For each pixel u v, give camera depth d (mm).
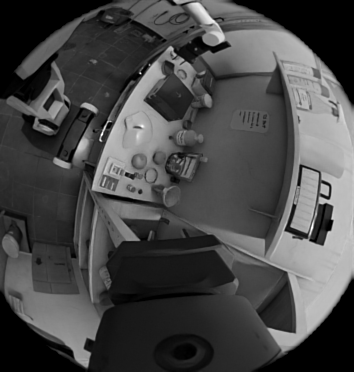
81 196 978
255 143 467
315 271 167
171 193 607
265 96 423
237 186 504
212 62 494
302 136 217
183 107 509
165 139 624
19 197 538
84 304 562
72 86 618
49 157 738
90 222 767
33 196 676
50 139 606
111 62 734
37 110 161
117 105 737
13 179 453
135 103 449
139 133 467
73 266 915
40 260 596
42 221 779
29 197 639
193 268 74
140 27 541
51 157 754
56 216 903
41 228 771
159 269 75
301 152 232
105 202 437
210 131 646
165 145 636
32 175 635
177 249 96
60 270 702
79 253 732
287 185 221
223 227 511
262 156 441
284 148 369
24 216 595
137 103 455
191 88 615
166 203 572
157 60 405
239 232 458
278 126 387
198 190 635
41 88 114
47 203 810
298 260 251
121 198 907
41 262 589
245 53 300
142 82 423
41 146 561
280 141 383
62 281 617
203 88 573
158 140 597
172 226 701
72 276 753
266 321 152
